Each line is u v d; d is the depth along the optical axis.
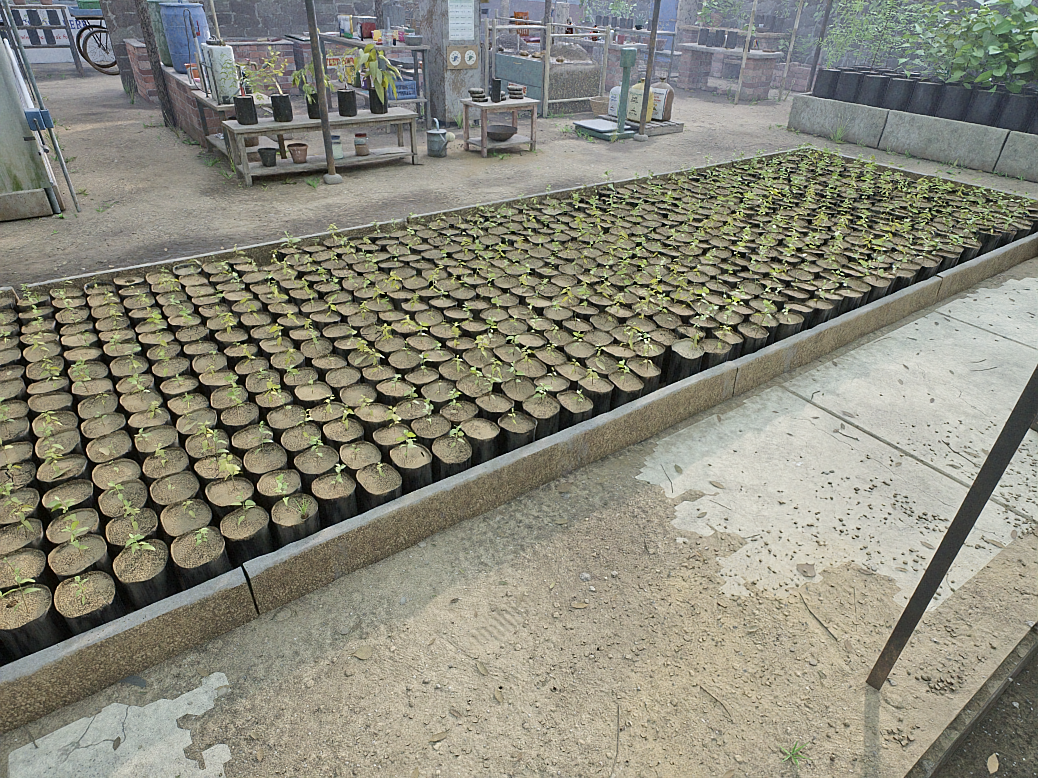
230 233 4.051
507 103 5.809
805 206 4.284
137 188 4.797
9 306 2.673
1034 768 1.654
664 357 2.630
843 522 2.034
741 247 3.366
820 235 3.782
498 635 1.641
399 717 1.451
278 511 1.738
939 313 3.389
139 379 2.115
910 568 1.881
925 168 6.177
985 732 1.730
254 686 1.504
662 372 2.667
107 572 1.591
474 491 1.954
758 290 3.101
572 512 2.026
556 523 1.983
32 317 2.543
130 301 2.769
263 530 1.673
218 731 1.412
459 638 1.629
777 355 2.707
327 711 1.458
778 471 2.237
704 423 2.466
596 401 2.274
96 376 2.282
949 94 6.244
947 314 3.372
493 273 2.934
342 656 1.576
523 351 2.519
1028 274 3.887
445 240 3.529
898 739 1.420
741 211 4.091
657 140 6.847
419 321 2.707
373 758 1.374
